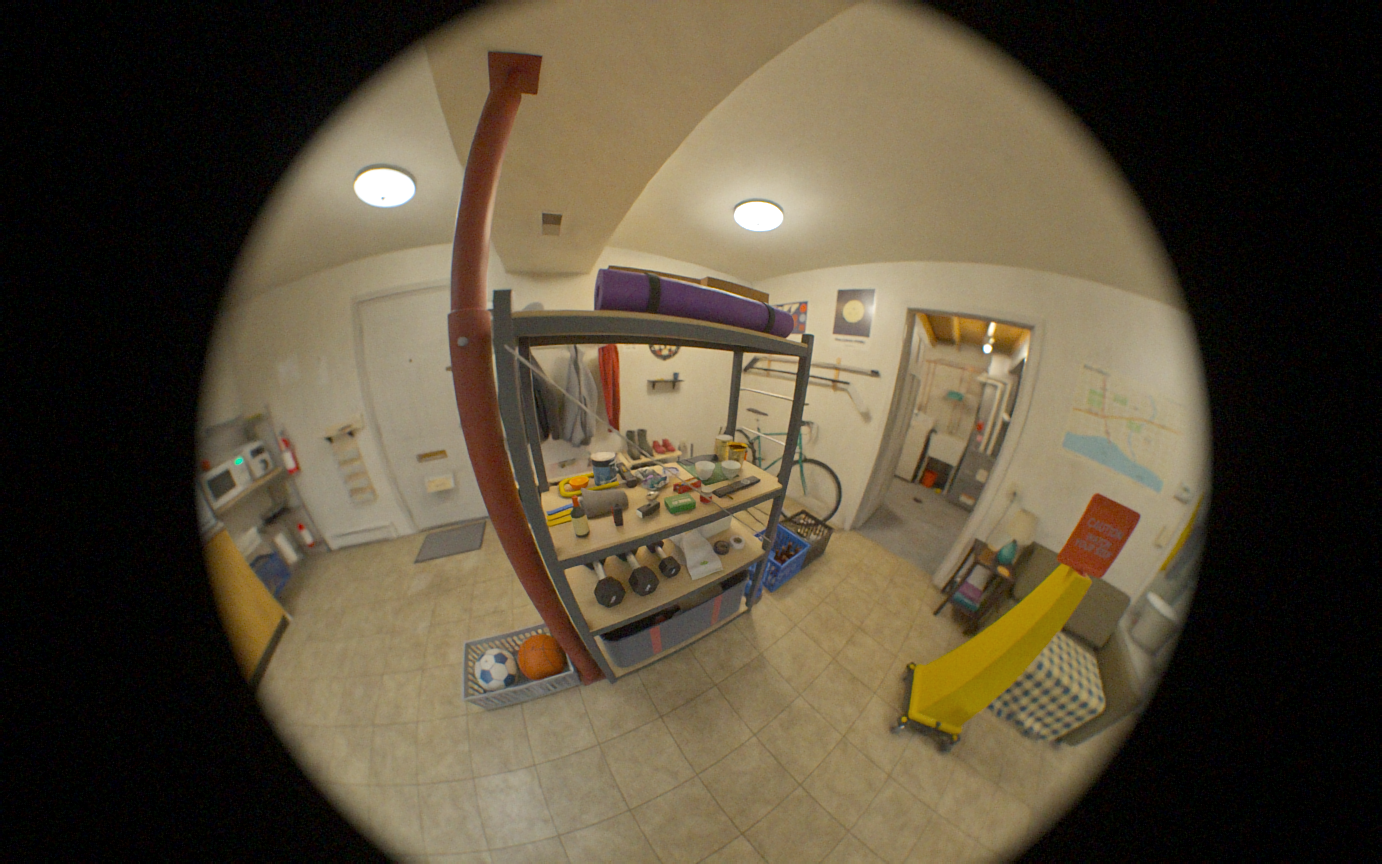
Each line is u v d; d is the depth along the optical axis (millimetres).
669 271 1979
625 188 631
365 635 499
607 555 603
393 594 833
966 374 2537
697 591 910
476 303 302
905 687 735
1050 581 308
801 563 1623
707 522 778
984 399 2098
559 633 665
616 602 772
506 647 838
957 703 437
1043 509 717
